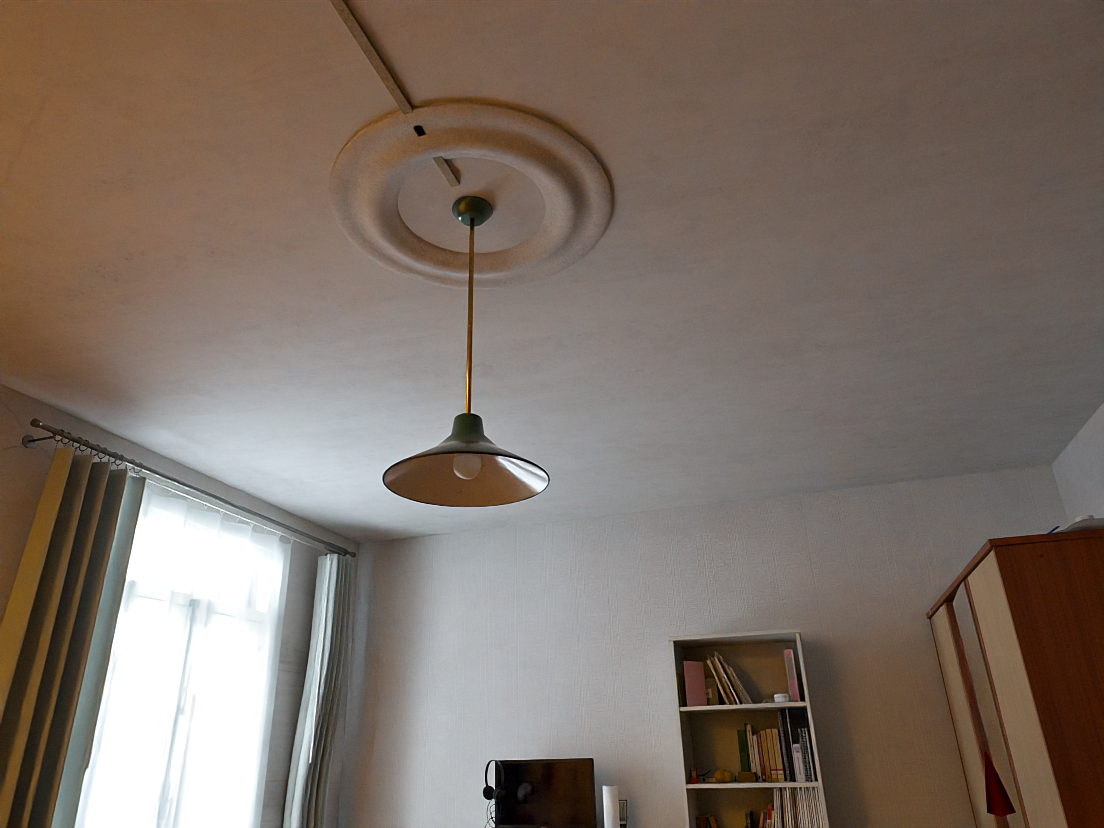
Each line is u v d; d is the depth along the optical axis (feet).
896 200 6.166
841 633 12.180
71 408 9.341
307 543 13.486
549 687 13.247
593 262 6.839
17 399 8.856
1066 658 6.958
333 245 6.516
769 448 11.197
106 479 9.128
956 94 5.174
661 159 5.670
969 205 6.247
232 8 4.445
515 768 12.234
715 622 12.827
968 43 4.799
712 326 7.927
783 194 6.064
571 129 5.375
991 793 9.324
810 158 5.701
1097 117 5.398
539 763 12.152
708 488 12.838
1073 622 7.048
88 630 8.644
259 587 12.107
